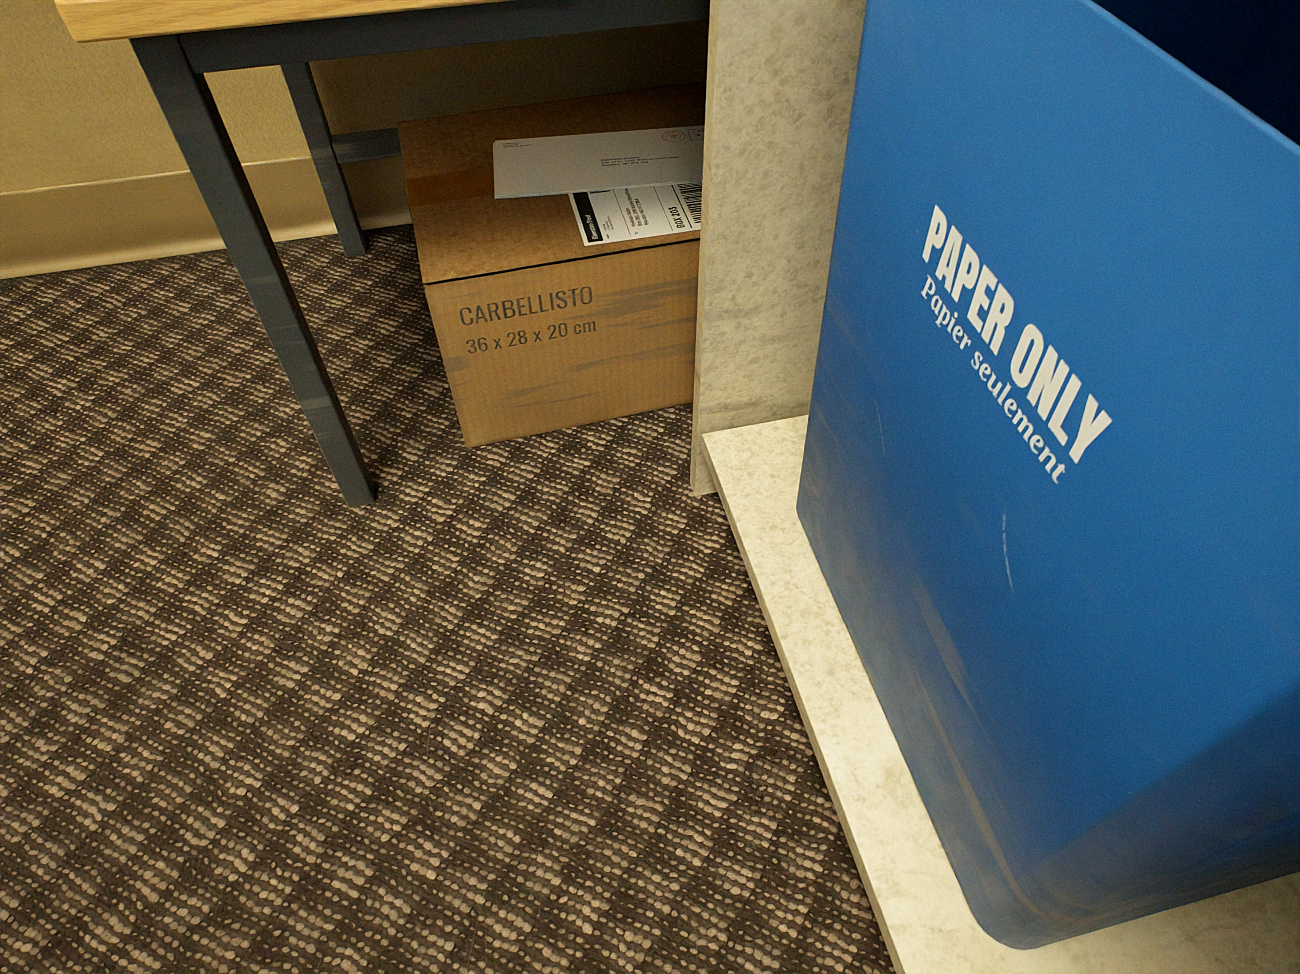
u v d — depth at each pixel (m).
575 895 0.572
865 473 0.490
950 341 0.362
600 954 0.549
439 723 0.651
